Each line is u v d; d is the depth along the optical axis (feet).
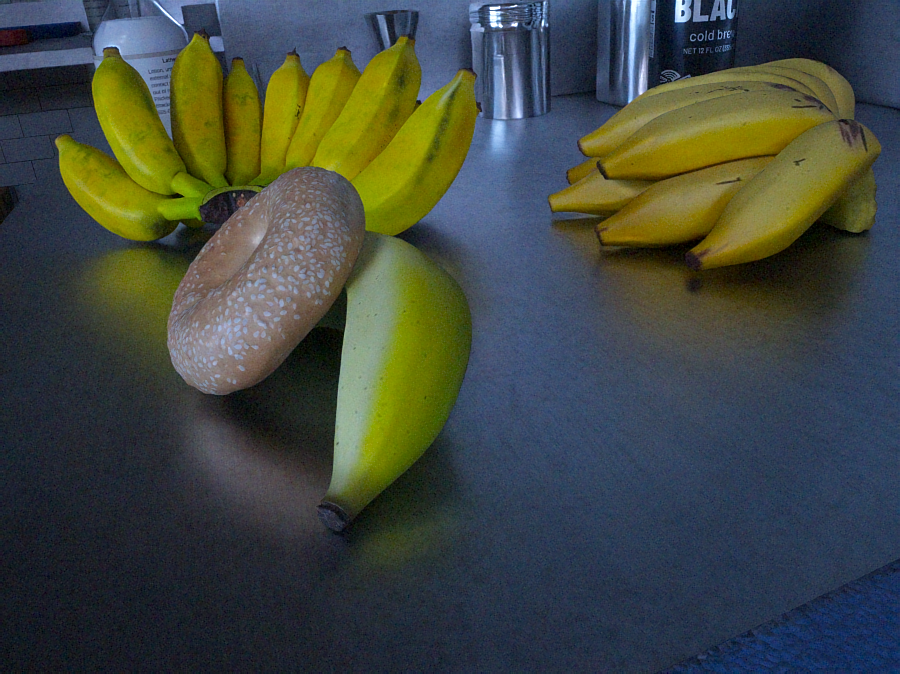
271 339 0.752
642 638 0.516
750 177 1.103
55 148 8.429
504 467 0.698
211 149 1.347
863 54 2.019
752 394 0.782
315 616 0.552
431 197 1.259
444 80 2.343
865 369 0.812
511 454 0.715
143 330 1.022
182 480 0.712
